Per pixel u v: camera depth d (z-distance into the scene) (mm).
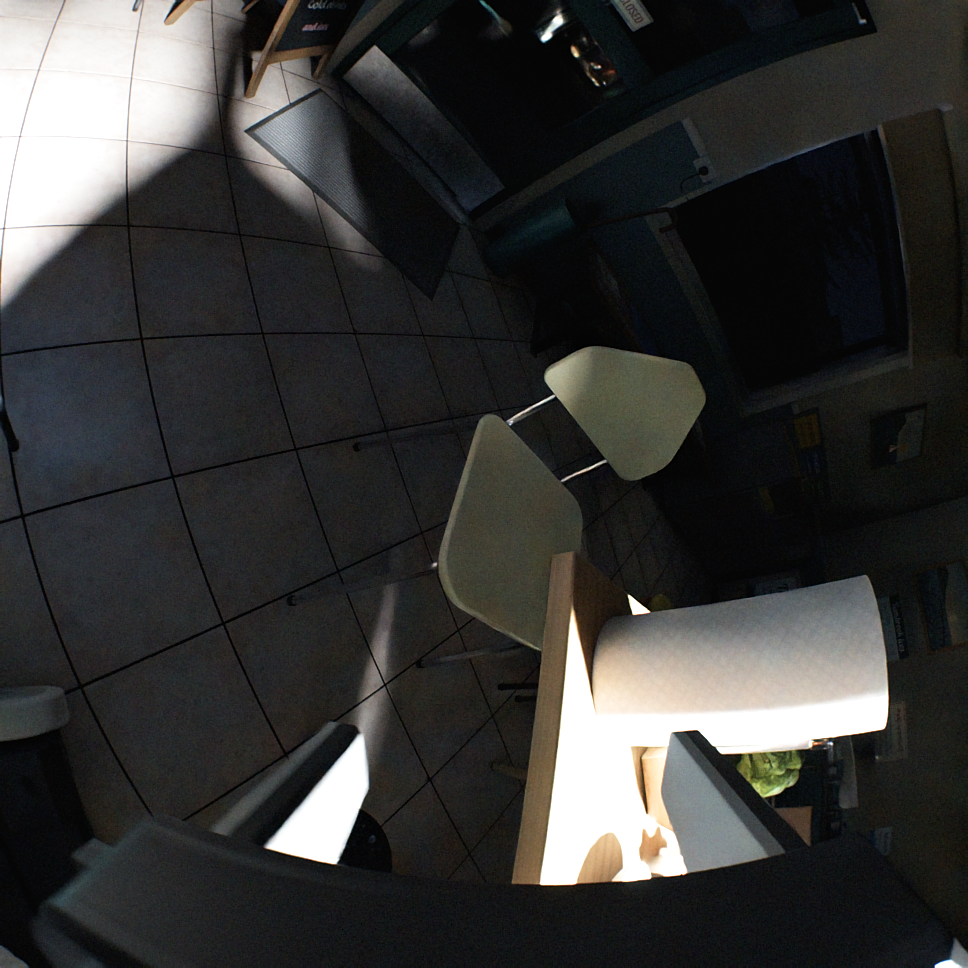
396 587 1155
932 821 1879
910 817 2045
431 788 1047
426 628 1196
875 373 2250
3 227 508
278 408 1006
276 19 1178
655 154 1591
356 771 94
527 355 2061
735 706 284
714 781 70
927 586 2904
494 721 1300
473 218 2006
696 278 2135
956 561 2779
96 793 492
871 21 753
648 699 326
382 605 1105
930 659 2617
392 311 1405
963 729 2101
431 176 1825
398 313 1426
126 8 665
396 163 1627
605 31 1190
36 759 333
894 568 3215
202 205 917
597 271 1799
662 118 1450
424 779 1040
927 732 2336
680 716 309
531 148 1676
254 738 760
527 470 923
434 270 1640
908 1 581
